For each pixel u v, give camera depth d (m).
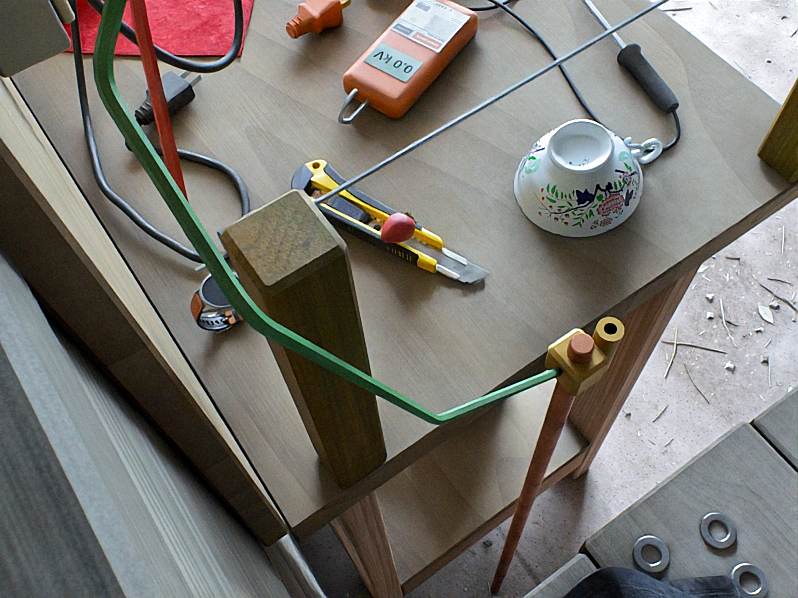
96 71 0.252
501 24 0.733
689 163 0.650
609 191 0.597
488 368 0.570
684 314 1.585
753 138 0.659
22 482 0.143
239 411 0.562
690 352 1.546
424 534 1.203
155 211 0.647
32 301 0.194
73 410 0.161
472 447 1.265
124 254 0.629
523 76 0.702
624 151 0.610
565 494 1.424
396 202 0.643
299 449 0.547
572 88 0.690
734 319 1.576
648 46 0.712
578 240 0.619
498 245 0.619
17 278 0.194
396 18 0.742
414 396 0.562
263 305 0.313
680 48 0.710
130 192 0.657
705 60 0.702
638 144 0.626
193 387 0.392
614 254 0.611
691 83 0.690
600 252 0.613
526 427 1.277
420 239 0.620
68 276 0.223
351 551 1.024
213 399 0.567
